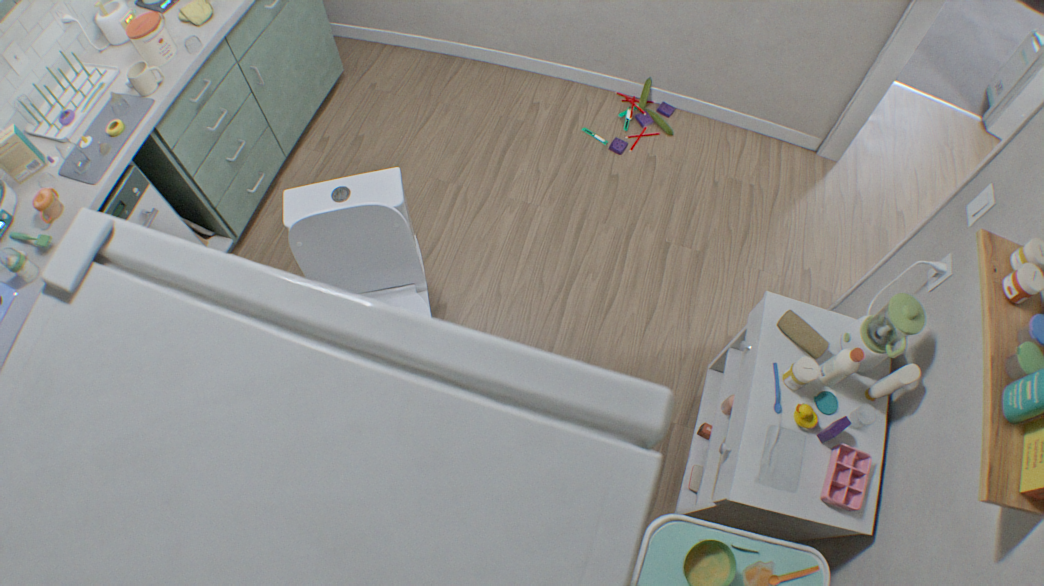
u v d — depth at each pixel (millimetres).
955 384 1169
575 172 2616
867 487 1328
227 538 452
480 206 2537
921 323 1229
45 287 548
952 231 1336
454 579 445
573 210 2532
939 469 1133
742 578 1219
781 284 2398
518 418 501
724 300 2365
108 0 1778
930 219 1463
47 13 1534
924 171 2686
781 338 1495
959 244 1289
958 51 3143
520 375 520
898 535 1205
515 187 2579
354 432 493
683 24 2334
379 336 534
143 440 484
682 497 1912
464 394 525
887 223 2541
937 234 1415
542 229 2491
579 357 2262
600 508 470
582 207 2539
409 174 2607
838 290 2390
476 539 459
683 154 2670
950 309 1271
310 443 488
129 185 1616
